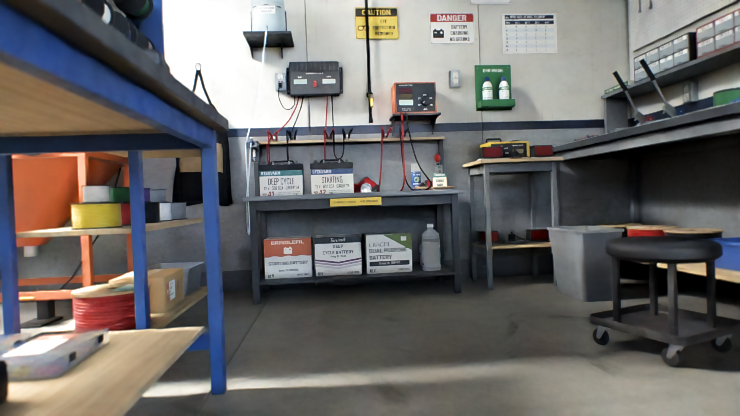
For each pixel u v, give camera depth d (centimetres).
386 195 280.0
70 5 59.4
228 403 139.9
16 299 156.9
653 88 311.5
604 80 343.5
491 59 336.0
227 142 316.0
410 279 332.6
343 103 327.2
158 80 89.8
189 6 317.6
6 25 52.8
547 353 172.7
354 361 172.1
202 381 158.2
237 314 253.2
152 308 200.8
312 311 253.5
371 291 302.5
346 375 158.6
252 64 321.6
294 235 325.3
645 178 332.2
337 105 326.9
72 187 257.5
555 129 340.6
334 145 318.9
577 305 244.0
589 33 342.1
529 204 339.5
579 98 342.0
